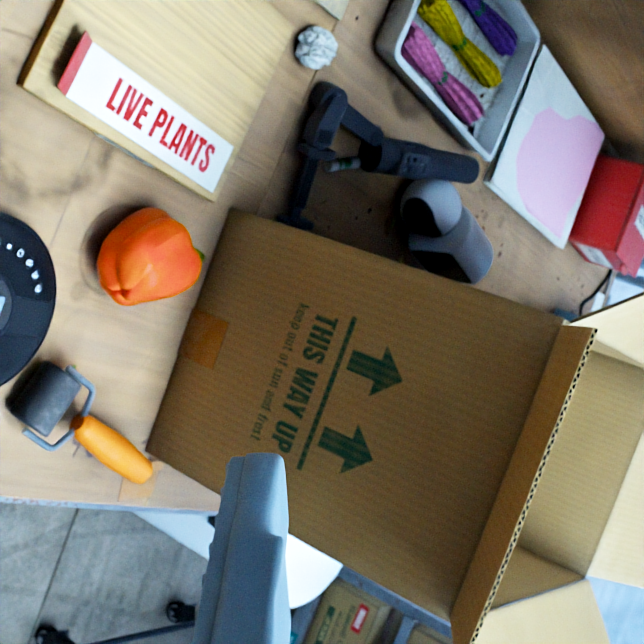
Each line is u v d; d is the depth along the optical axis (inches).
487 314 29.36
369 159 40.71
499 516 26.36
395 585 29.63
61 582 86.34
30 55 26.25
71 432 31.09
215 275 35.50
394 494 30.13
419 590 29.16
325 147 37.20
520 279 60.53
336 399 31.84
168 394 35.88
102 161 29.91
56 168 28.53
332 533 31.13
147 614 98.88
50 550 83.84
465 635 24.52
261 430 33.27
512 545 23.38
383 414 30.82
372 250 44.90
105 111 28.71
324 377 32.23
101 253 29.87
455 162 43.15
